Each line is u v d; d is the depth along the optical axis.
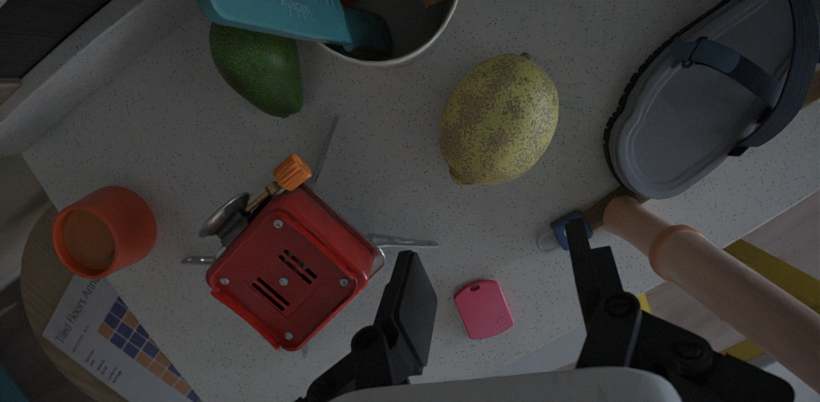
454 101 0.296
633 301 0.129
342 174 0.360
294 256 0.327
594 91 0.342
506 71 0.281
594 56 0.335
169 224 0.372
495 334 0.384
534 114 0.278
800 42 0.248
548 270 0.376
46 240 0.647
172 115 0.351
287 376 0.405
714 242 0.369
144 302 0.390
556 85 0.341
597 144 0.351
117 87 0.346
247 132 0.353
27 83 0.277
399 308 0.160
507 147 0.282
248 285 0.301
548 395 0.104
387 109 0.347
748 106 0.317
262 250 0.295
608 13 0.328
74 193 0.367
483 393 0.111
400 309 0.160
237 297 0.303
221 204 0.367
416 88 0.343
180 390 0.698
